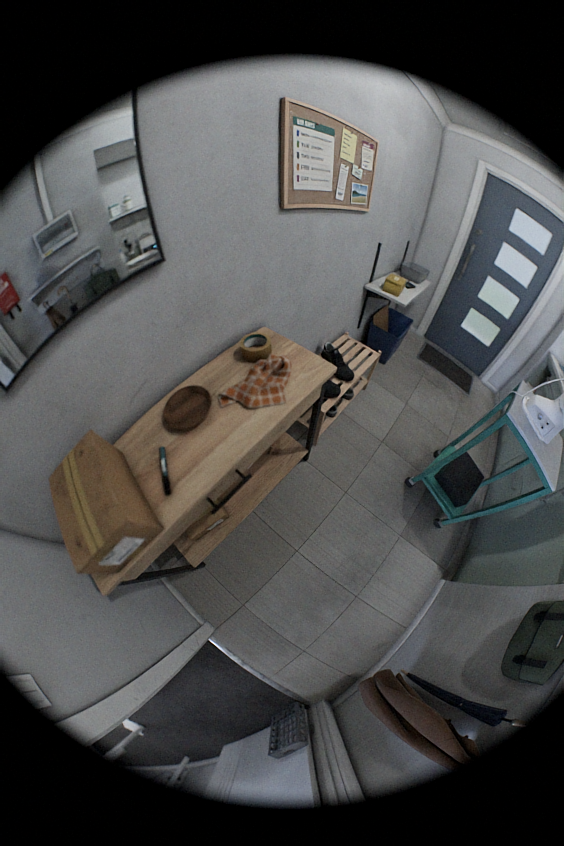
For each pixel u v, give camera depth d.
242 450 0.511
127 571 0.353
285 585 0.993
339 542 1.111
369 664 0.714
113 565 0.312
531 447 0.436
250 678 0.675
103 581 0.323
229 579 0.997
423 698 0.279
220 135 0.132
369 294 1.247
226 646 0.785
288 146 0.225
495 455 1.355
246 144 0.183
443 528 1.116
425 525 1.135
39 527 0.332
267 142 0.197
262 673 0.701
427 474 1.040
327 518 1.179
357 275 1.006
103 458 0.356
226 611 0.900
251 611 0.910
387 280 1.043
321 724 0.369
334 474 1.307
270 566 1.044
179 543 0.915
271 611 0.915
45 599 0.196
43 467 0.318
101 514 0.286
